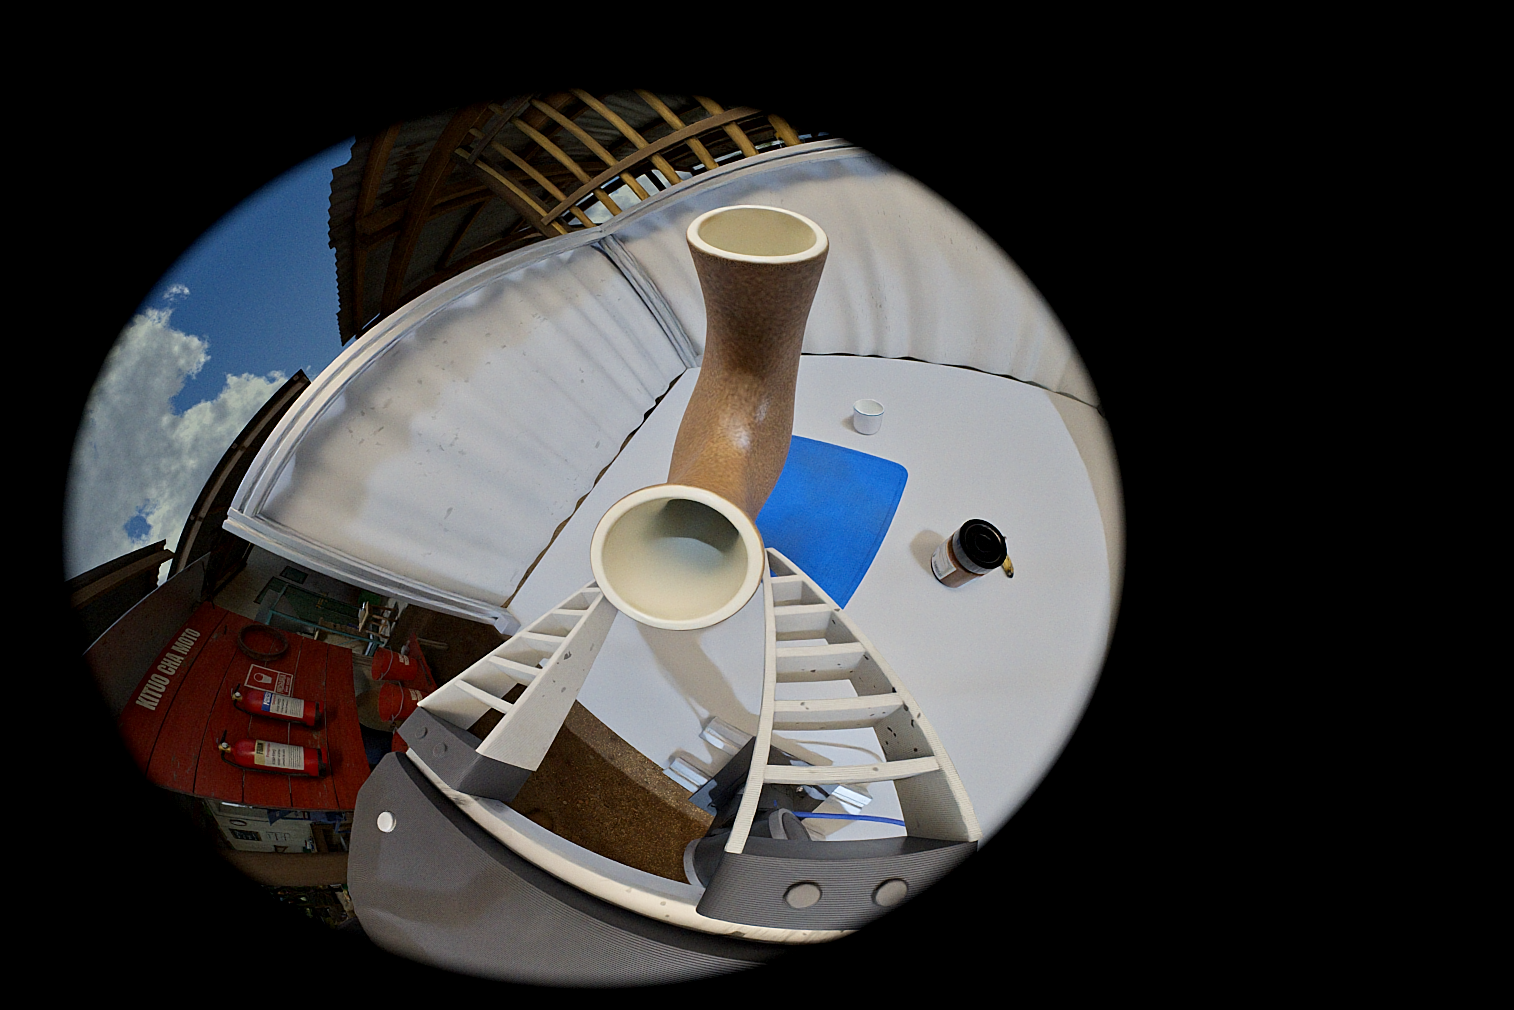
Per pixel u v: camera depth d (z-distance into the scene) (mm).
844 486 307
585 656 75
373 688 1420
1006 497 116
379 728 1250
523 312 382
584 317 469
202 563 592
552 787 876
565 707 64
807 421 397
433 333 310
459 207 413
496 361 400
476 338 358
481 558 543
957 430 189
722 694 280
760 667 273
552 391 501
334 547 337
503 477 505
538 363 465
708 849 79
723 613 66
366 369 265
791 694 232
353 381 260
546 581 573
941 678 123
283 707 542
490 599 587
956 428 191
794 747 190
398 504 396
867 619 221
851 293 233
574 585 522
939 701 110
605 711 348
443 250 934
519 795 908
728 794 170
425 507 428
